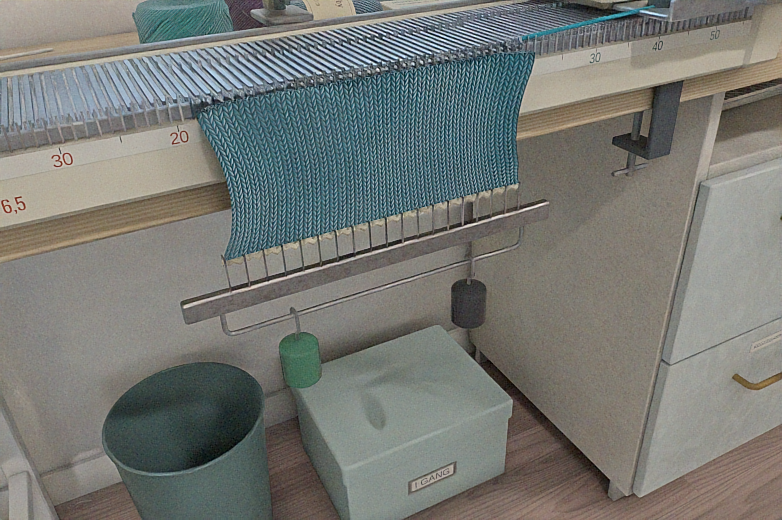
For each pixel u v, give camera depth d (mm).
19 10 797
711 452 1064
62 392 1050
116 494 1143
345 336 1266
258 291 454
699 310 854
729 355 945
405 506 1065
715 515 1063
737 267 849
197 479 877
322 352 1258
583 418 1089
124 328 1049
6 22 796
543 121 551
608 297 951
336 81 416
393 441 997
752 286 887
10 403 1019
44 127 357
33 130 355
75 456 1114
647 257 860
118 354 1065
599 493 1108
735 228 807
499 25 529
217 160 413
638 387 944
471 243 1305
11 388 1009
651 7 505
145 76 435
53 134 364
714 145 812
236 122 395
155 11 605
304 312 483
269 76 430
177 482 870
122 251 990
